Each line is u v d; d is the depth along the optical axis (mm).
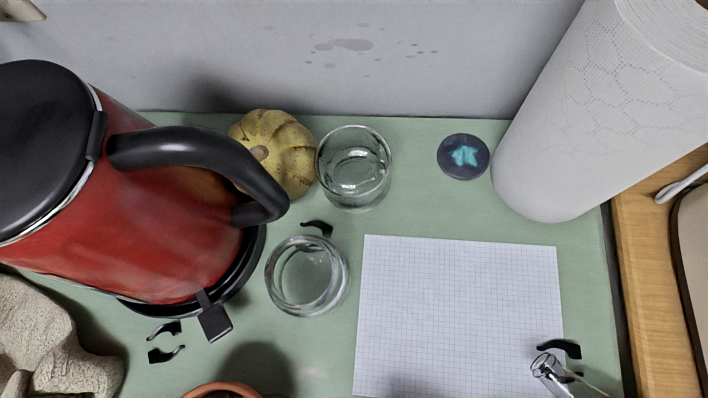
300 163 338
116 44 385
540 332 341
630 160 234
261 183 261
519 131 308
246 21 338
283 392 349
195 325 378
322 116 442
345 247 387
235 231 352
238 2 318
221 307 340
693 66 163
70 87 211
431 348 346
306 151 344
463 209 387
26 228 192
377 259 379
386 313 361
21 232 192
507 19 309
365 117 435
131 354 375
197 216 295
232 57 388
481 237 376
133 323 385
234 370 360
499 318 348
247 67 402
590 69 205
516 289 355
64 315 378
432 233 382
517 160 322
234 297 383
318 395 345
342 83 413
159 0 324
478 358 339
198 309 360
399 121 429
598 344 334
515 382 330
